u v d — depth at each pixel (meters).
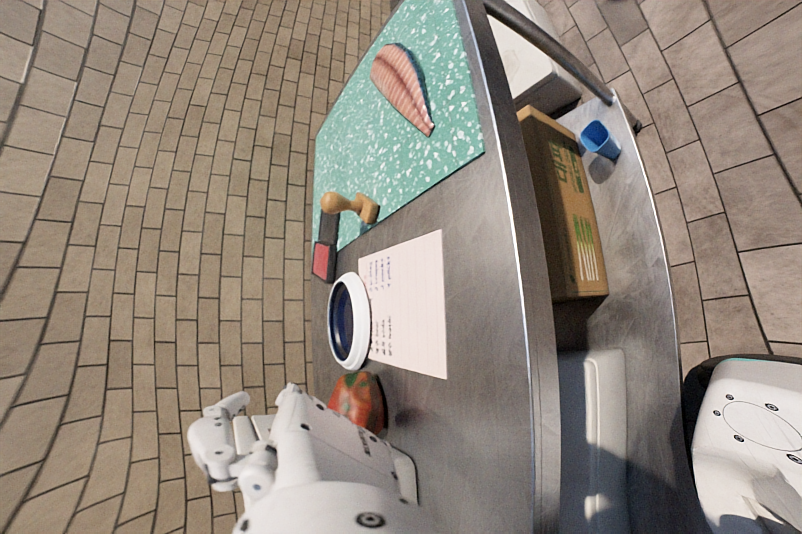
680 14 0.634
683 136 0.640
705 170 0.598
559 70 0.839
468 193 0.291
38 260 0.461
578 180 0.683
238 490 0.558
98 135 0.546
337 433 0.157
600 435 0.493
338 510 0.075
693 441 0.349
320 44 0.946
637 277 0.598
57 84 0.529
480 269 0.272
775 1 0.531
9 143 0.479
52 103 0.518
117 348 0.500
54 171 0.496
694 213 0.625
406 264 0.373
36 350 0.438
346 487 0.088
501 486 0.225
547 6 1.000
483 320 0.264
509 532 0.207
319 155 0.754
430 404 0.318
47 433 0.428
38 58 0.527
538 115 0.650
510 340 0.238
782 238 0.488
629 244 0.618
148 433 0.494
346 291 0.514
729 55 0.561
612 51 0.797
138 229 0.571
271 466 0.118
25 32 0.531
